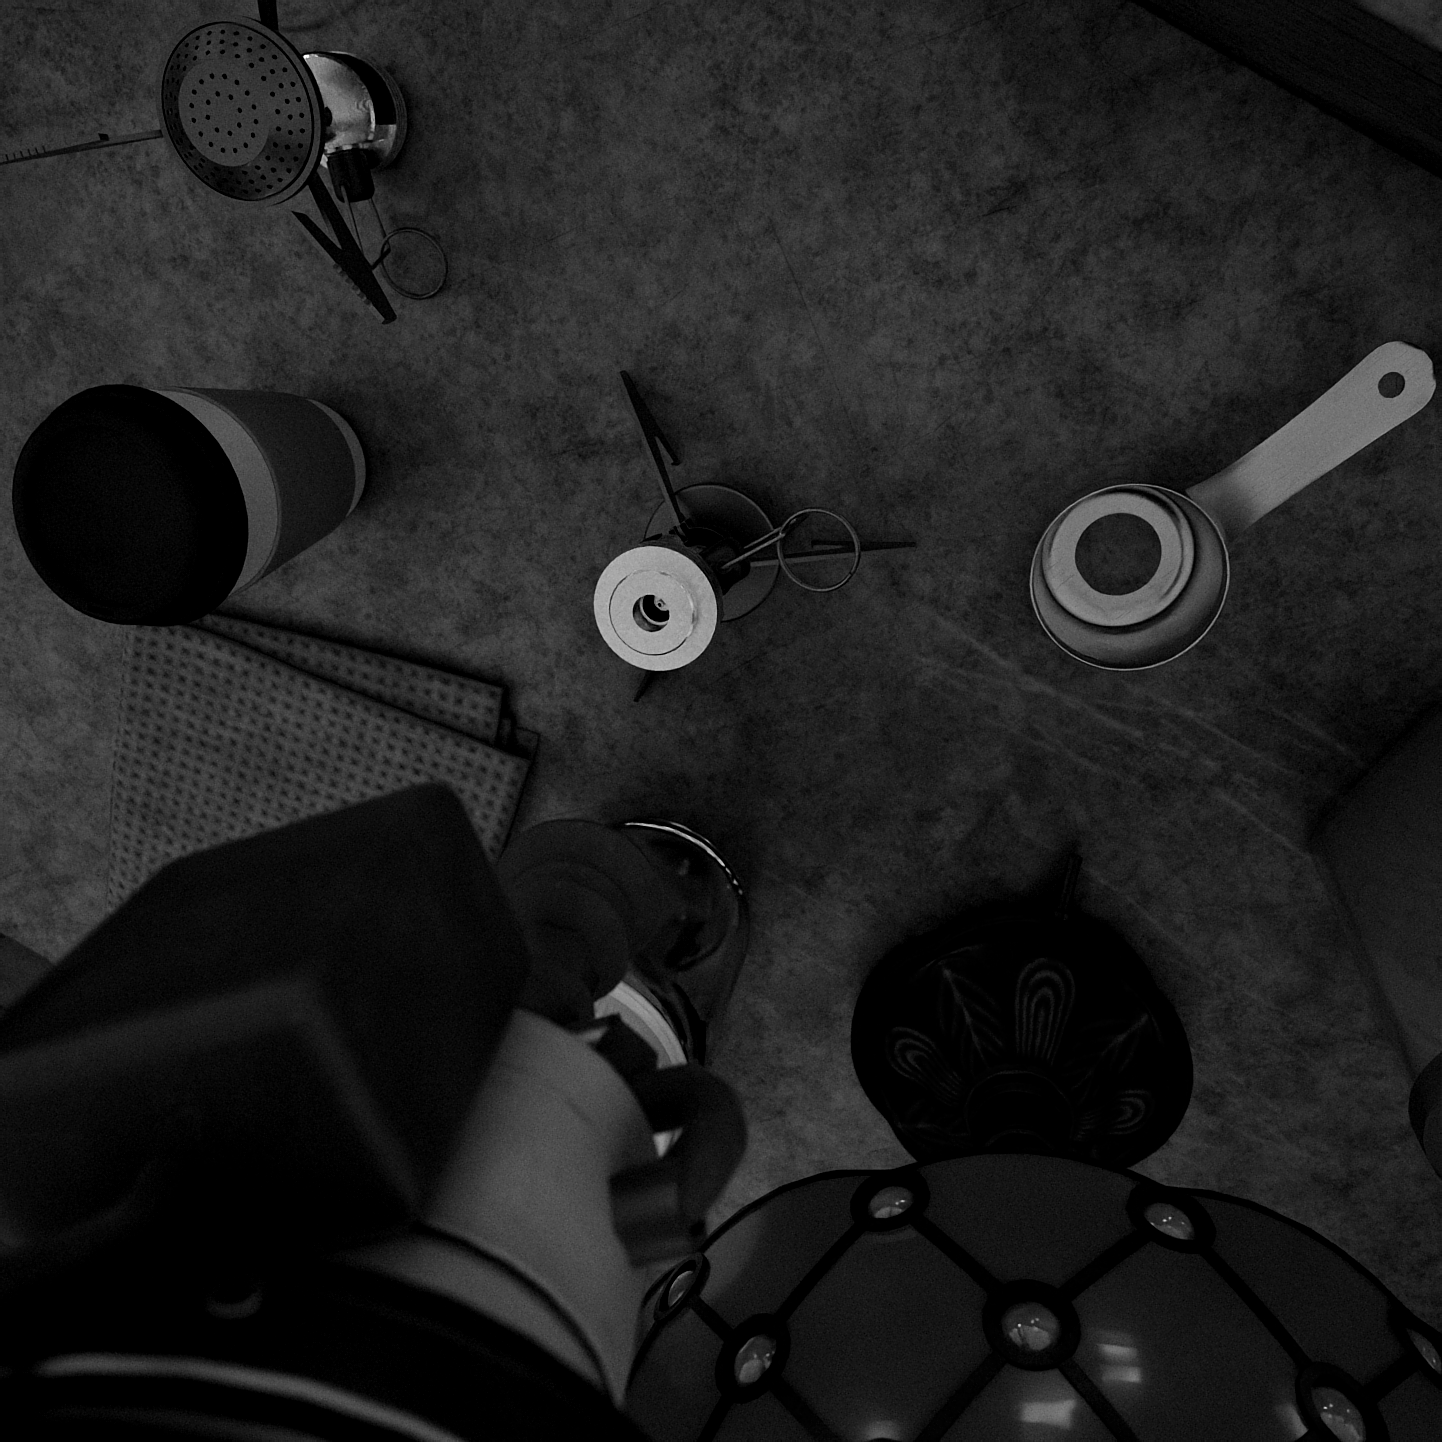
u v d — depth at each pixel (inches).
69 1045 3.29
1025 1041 15.93
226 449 13.06
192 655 17.59
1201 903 16.25
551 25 14.33
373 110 14.04
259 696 17.67
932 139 13.91
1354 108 12.61
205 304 16.33
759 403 15.28
